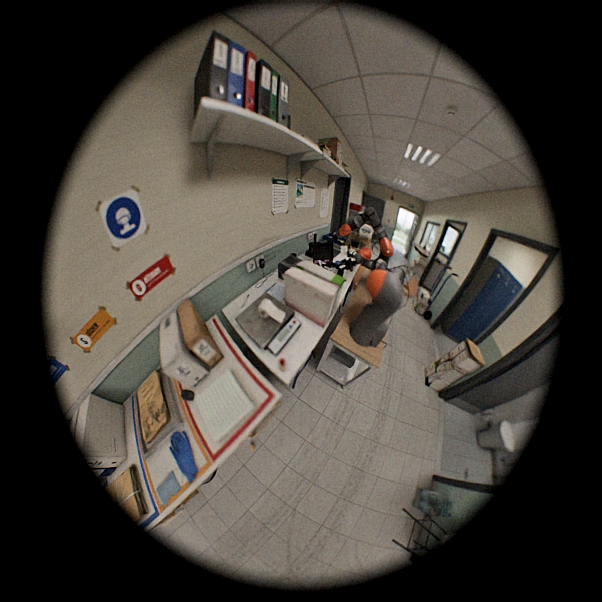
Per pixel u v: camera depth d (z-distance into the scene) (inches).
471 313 30.36
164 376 13.17
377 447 20.63
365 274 52.93
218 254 26.35
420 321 65.86
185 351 13.48
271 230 39.48
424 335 56.26
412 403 29.31
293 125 20.95
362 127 29.42
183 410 10.67
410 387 35.31
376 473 12.94
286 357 24.72
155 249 11.27
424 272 94.11
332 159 32.66
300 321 32.02
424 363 42.17
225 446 9.18
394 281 18.50
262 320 28.84
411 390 34.05
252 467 16.59
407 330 61.21
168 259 14.62
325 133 32.33
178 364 11.47
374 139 35.94
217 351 19.90
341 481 13.68
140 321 10.27
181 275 18.66
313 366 49.60
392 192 131.09
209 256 24.16
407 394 33.33
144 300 10.96
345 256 63.30
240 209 26.18
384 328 24.38
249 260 36.27
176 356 11.15
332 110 22.73
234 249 30.27
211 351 18.48
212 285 27.76
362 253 36.54
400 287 18.02
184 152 7.62
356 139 43.10
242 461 17.38
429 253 87.21
